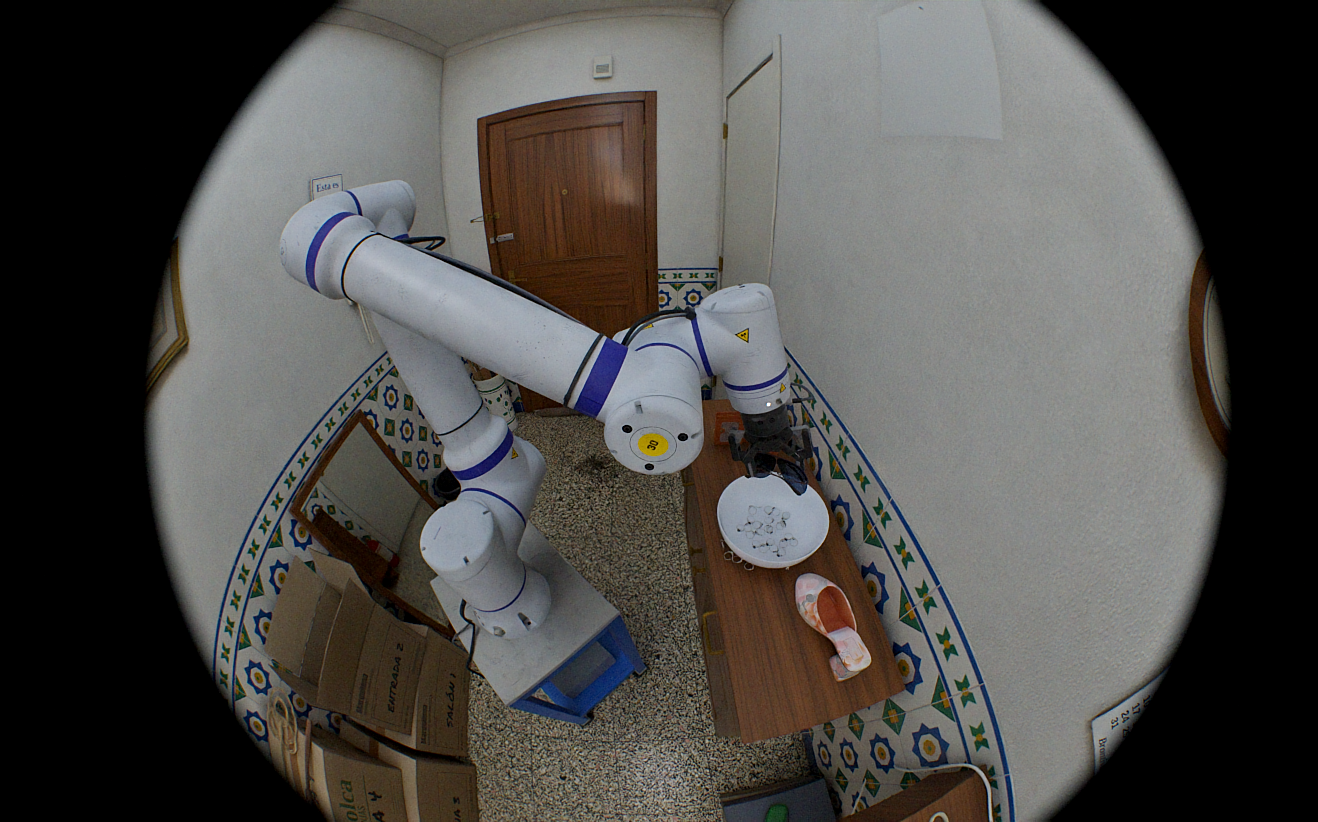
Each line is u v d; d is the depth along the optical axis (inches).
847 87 17.67
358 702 13.50
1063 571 7.39
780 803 19.67
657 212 69.03
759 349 17.03
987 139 8.46
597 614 25.42
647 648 46.16
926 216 15.53
